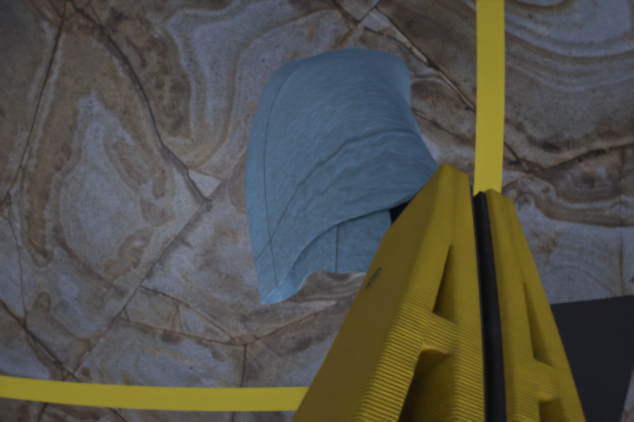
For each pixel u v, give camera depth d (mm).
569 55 522
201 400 569
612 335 573
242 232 541
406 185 84
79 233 537
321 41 514
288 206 182
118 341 556
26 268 541
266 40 513
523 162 538
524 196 544
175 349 559
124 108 518
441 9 512
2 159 522
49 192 529
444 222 56
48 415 570
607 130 535
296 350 563
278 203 203
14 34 502
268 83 298
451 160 536
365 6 510
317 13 510
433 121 529
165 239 540
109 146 524
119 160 526
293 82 232
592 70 525
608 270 561
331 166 129
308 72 215
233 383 567
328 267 122
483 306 52
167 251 542
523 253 59
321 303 555
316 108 162
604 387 584
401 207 125
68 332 553
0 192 527
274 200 211
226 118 523
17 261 539
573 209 548
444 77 523
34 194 529
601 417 592
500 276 54
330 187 126
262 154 244
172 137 524
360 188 104
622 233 554
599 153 539
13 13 498
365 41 515
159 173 529
